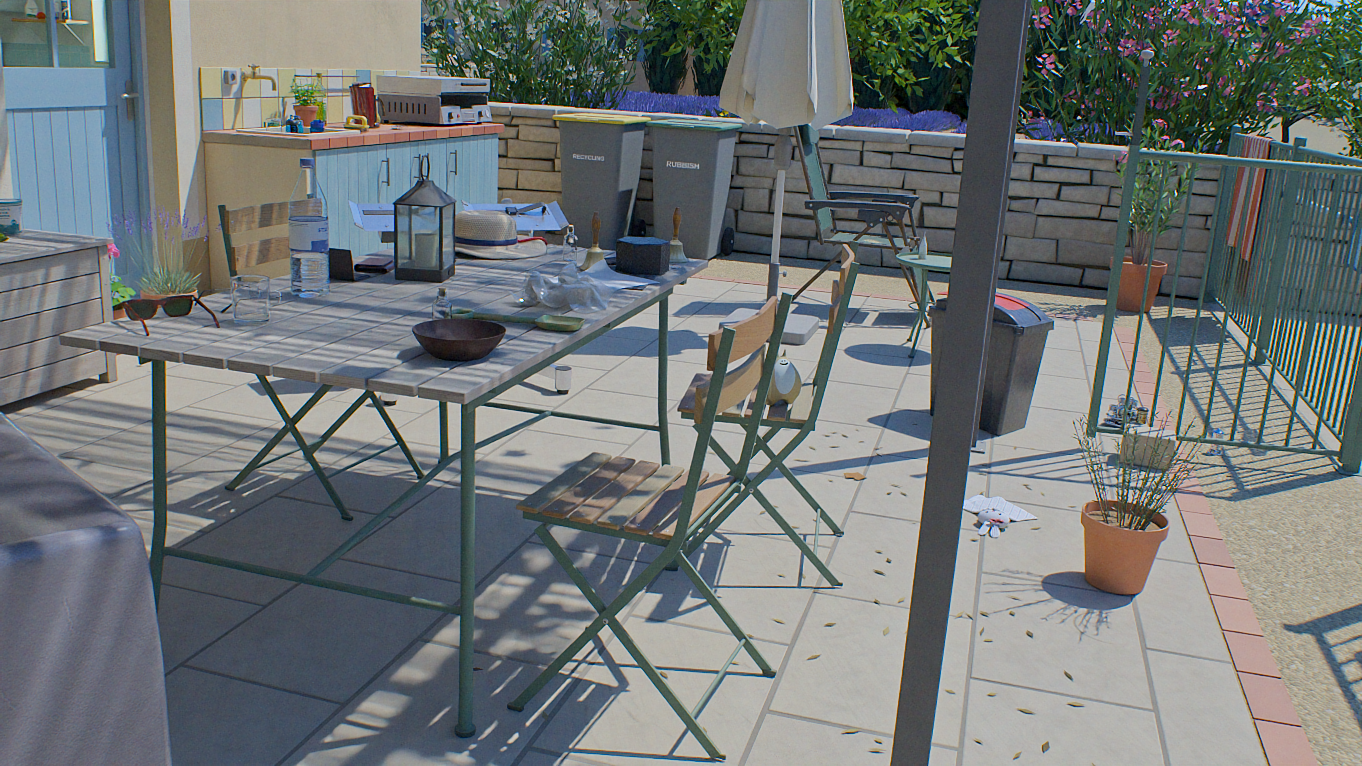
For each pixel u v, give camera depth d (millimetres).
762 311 2199
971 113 1562
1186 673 2636
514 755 2187
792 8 5334
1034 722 2399
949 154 7818
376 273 2937
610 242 8000
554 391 4618
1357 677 2653
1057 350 5857
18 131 4734
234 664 2445
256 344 2177
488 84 7249
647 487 2361
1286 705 2506
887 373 5198
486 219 3276
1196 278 7558
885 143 7914
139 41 5275
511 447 3927
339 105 6611
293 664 2460
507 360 2165
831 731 2331
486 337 2235
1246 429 4644
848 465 3939
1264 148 6228
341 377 2006
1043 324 4297
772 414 2913
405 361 2126
